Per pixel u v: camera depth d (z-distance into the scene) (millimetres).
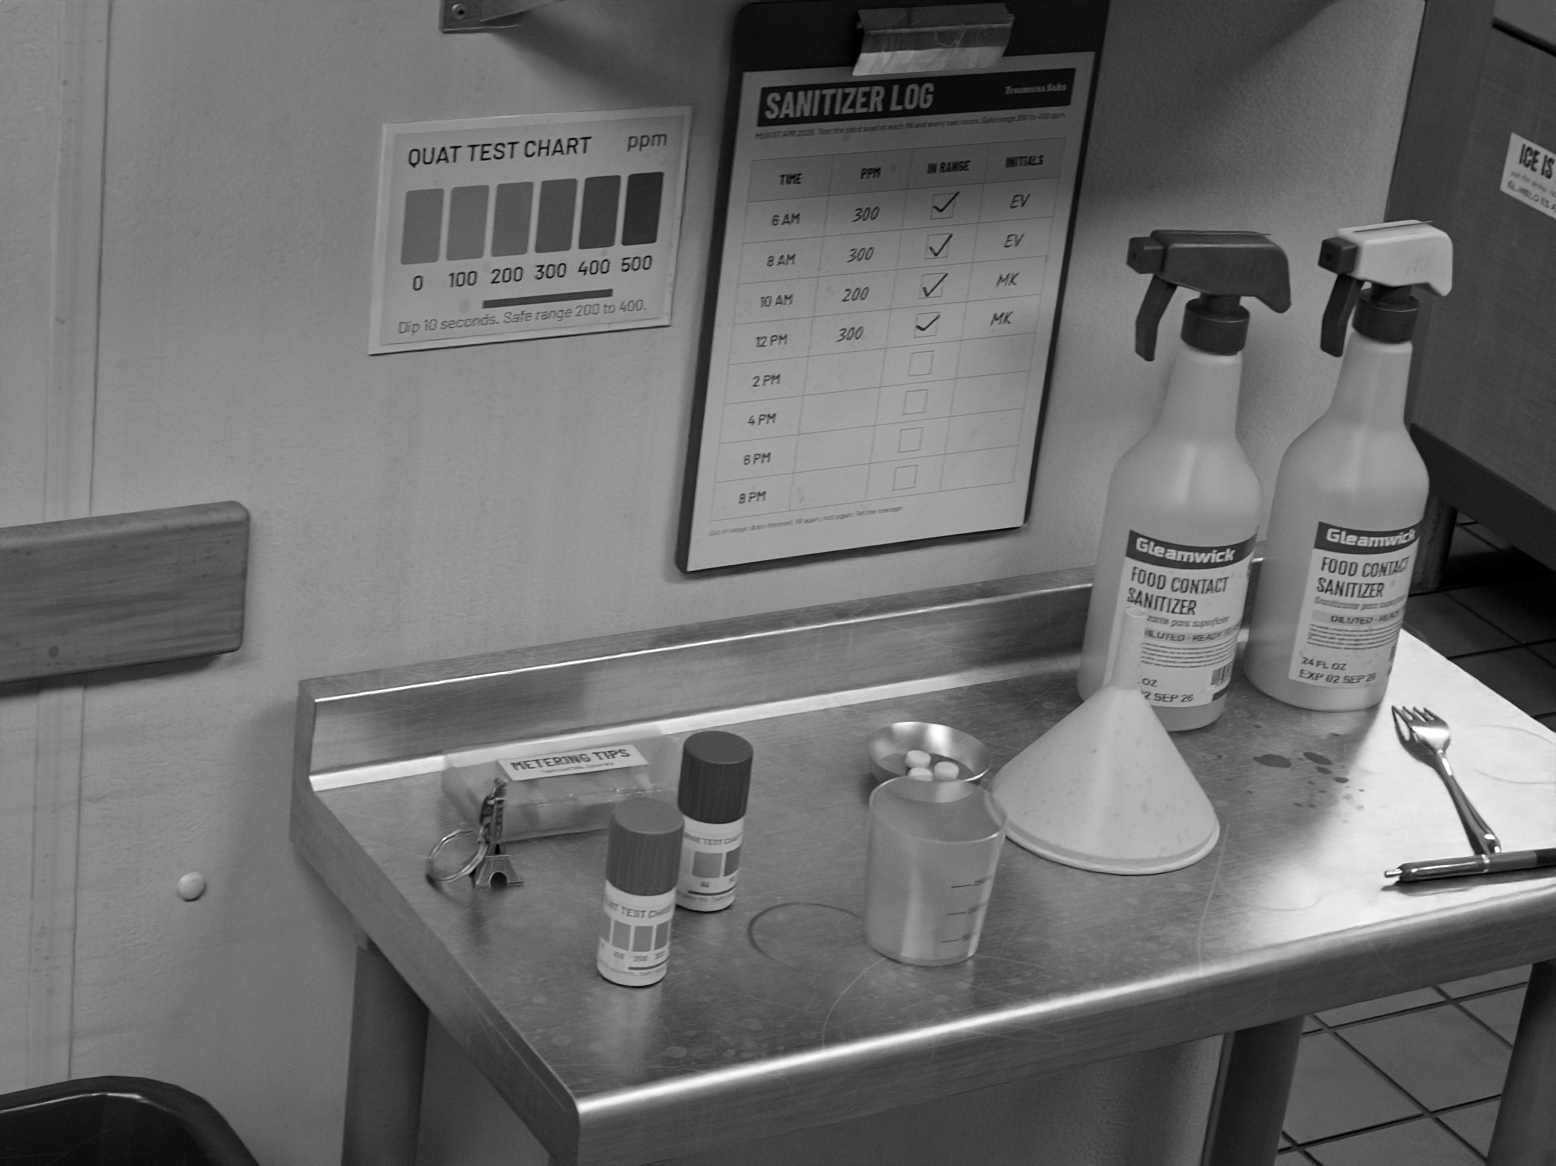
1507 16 4158
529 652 1906
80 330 1717
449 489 1864
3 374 1709
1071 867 1866
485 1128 2061
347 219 1767
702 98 1840
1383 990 1860
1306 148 2058
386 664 1890
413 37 1743
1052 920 1814
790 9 1835
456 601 1896
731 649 1952
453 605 1896
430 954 1742
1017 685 2050
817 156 1880
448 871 1790
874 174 1903
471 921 1750
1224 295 1937
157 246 1721
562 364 1866
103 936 1873
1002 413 2017
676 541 1945
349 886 1820
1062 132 1954
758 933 1770
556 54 1786
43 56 1652
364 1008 1892
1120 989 1767
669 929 1709
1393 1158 3342
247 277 1753
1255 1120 2275
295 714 1875
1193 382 1954
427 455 1848
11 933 1844
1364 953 1840
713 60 1834
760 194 1872
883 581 2037
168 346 1747
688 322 1894
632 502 1926
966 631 2033
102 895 1862
